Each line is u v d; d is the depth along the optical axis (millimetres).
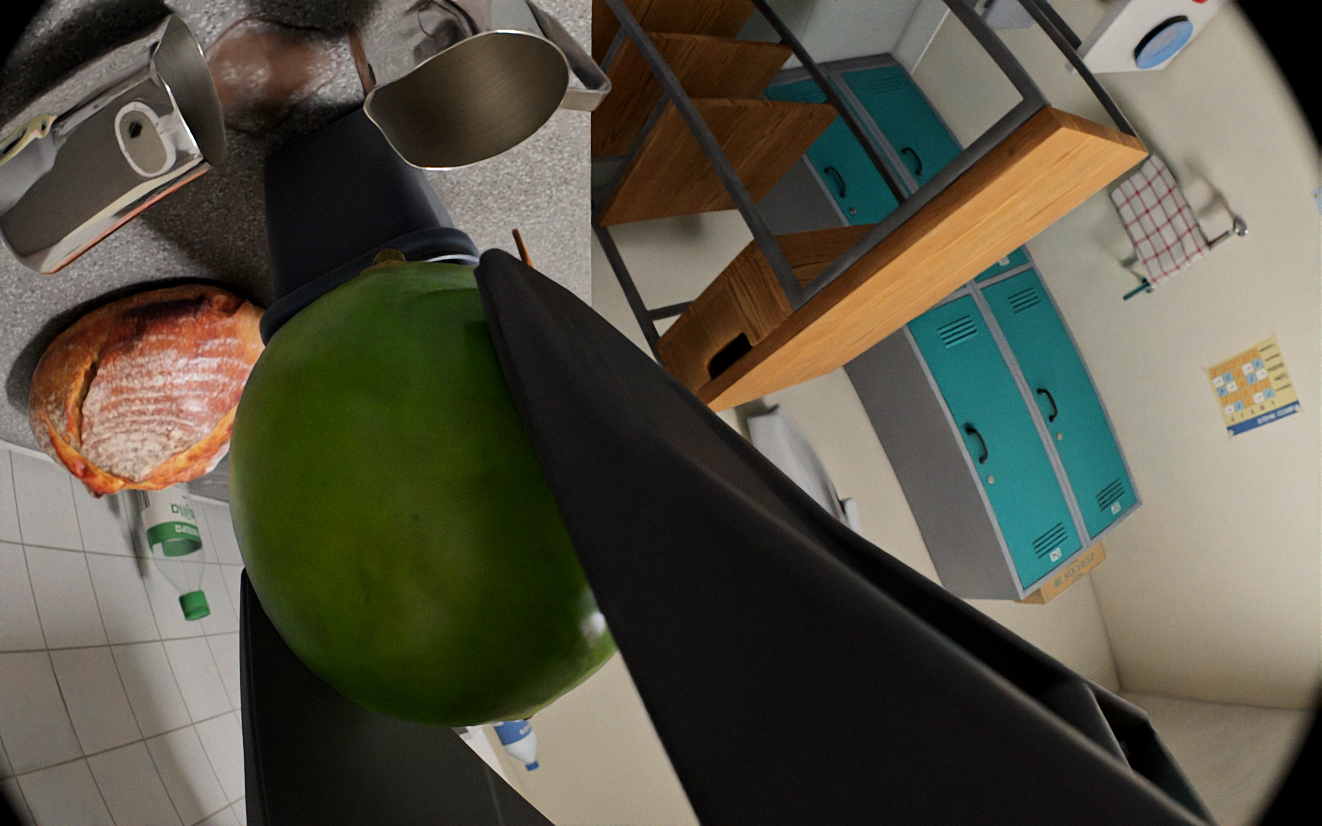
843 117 1388
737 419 2129
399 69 210
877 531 2081
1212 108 936
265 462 56
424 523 54
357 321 60
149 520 546
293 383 57
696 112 1152
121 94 166
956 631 64
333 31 268
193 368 380
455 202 481
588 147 486
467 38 205
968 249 1000
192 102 242
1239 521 1283
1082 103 1350
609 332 63
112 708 425
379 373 56
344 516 53
